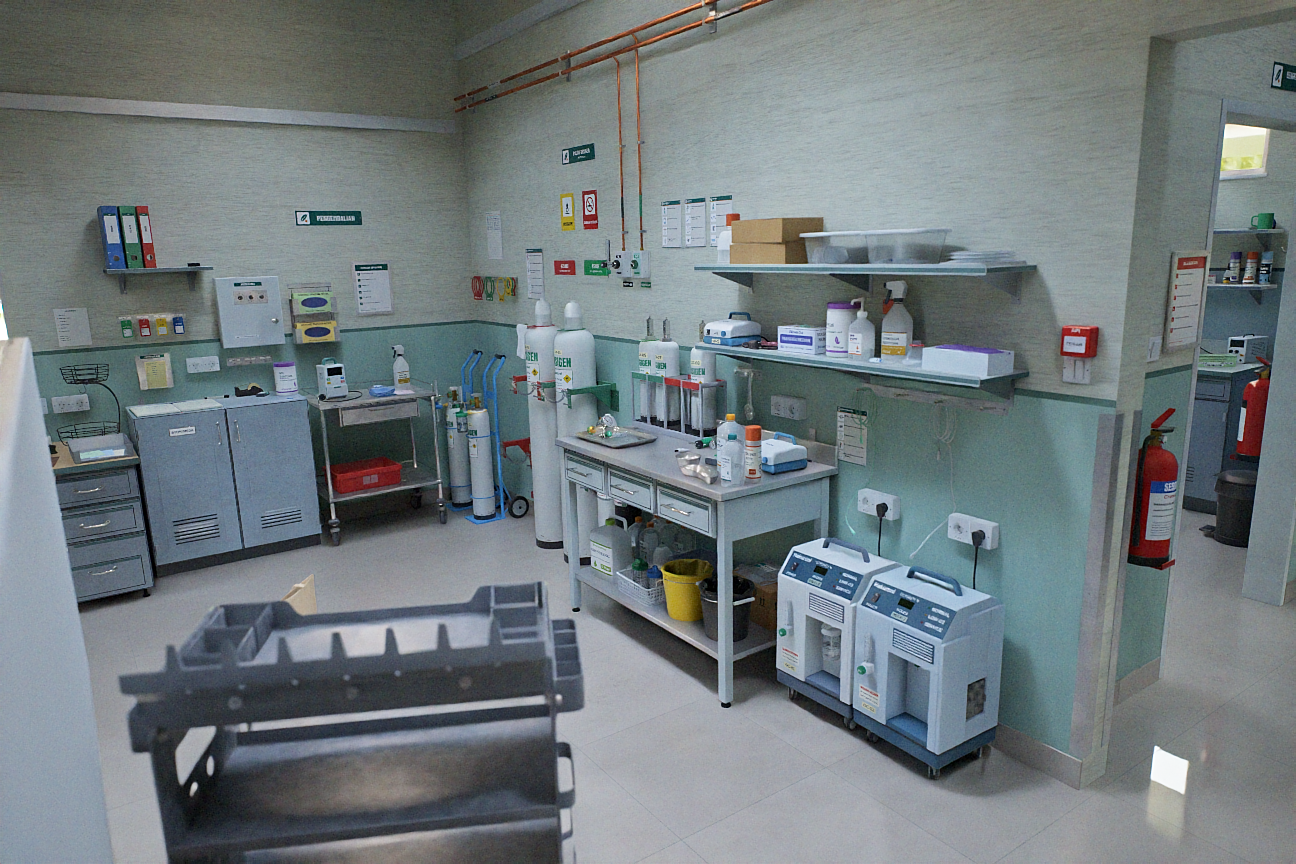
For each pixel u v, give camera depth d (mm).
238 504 4876
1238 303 5647
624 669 3583
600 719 3207
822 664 3223
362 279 5507
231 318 5020
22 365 1164
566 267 4865
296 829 1520
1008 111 2594
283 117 5063
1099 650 2642
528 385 4891
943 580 2787
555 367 4604
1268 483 3981
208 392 5112
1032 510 2720
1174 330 2990
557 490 4972
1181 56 2730
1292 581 4050
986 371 2566
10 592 435
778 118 3370
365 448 5702
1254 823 2551
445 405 5732
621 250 4396
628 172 4247
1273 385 3908
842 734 3068
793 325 3300
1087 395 2522
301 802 1594
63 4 4432
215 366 5074
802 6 3190
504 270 5519
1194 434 5302
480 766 1691
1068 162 2469
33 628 540
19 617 460
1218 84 2894
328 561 4940
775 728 3117
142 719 1436
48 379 4656
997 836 2524
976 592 2775
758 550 3850
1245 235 5560
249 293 5052
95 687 3548
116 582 4353
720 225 3736
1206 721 3090
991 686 2801
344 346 5516
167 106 4727
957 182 2770
